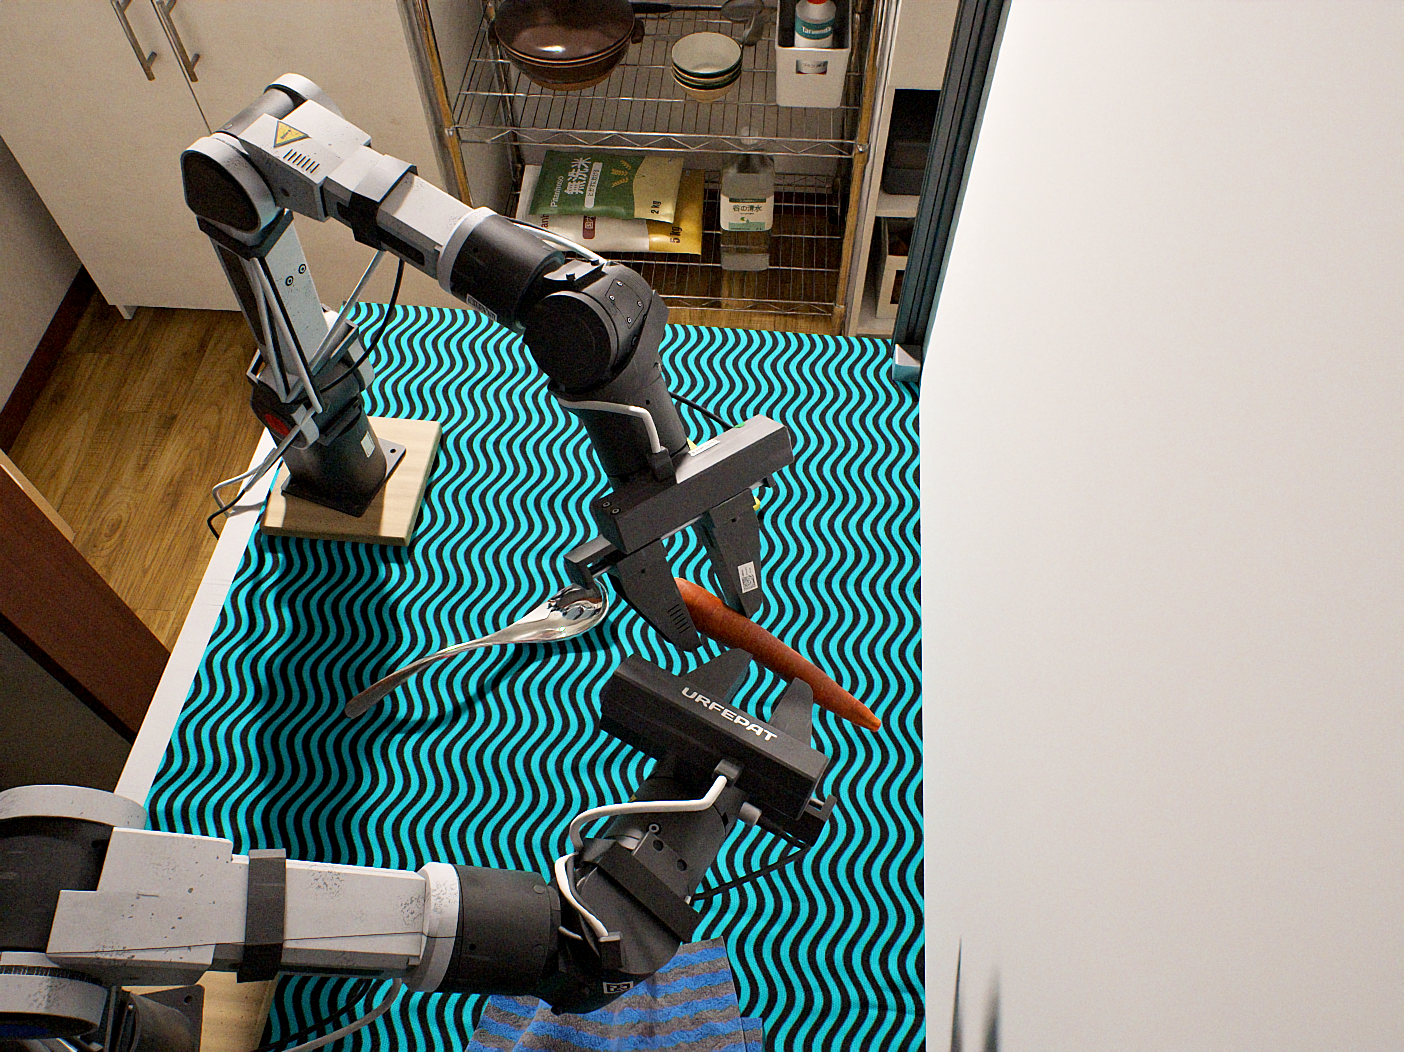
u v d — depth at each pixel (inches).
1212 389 14.41
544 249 25.90
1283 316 12.52
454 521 41.45
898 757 36.12
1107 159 20.21
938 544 36.50
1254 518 12.84
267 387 35.04
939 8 64.91
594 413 26.01
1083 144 22.01
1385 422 10.24
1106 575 18.24
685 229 89.14
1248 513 13.02
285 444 36.50
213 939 17.97
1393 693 9.75
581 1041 30.76
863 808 35.17
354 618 39.14
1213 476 14.14
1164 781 14.96
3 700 51.41
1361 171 11.05
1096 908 17.36
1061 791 19.83
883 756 36.15
